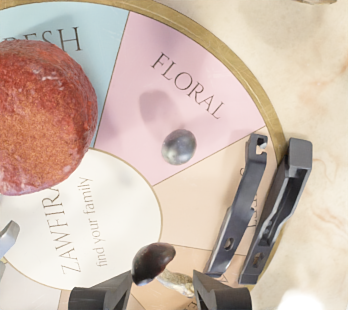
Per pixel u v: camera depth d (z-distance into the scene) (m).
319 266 0.356
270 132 0.286
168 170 0.285
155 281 0.329
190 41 0.249
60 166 0.207
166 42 0.247
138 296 0.333
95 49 0.241
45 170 0.206
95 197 0.285
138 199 0.292
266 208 0.306
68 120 0.196
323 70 0.272
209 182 0.295
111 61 0.246
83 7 0.229
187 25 0.244
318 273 0.360
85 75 0.228
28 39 0.232
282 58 0.264
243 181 0.284
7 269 0.301
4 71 0.183
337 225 0.338
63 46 0.237
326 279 0.366
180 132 0.257
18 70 0.183
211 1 0.241
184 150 0.254
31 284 0.311
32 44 0.206
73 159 0.209
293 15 0.252
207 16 0.244
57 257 0.303
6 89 0.184
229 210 0.296
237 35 0.253
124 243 0.307
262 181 0.303
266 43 0.258
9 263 0.299
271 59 0.263
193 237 0.315
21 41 0.209
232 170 0.294
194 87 0.262
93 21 0.234
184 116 0.270
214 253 0.313
